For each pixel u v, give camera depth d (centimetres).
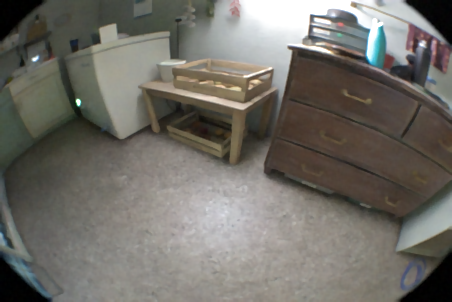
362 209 79.9
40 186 82.5
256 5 62.6
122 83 96.0
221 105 79.0
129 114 114.5
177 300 42.9
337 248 63.0
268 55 86.8
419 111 33.9
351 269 50.3
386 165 55.0
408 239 46.5
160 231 73.1
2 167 78.8
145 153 114.1
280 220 79.3
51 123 126.6
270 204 86.9
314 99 57.2
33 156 105.4
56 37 88.3
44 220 62.8
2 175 73.3
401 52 40.7
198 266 59.8
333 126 60.2
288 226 76.4
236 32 83.5
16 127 87.8
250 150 118.4
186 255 64.1
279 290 47.9
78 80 99.5
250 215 82.0
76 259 49.8
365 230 68.4
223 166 107.1
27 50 65.9
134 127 124.2
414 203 52.0
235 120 83.1
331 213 80.4
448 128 26.1
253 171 104.4
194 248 67.3
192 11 75.8
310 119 63.8
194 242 69.8
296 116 66.3
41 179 87.6
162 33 92.2
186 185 95.6
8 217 46.2
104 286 41.0
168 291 46.8
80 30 108.2
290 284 50.1
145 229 73.1
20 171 89.0
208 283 52.6
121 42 75.2
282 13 61.1
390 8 21.5
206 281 53.4
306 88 56.1
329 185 80.3
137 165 105.6
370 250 56.9
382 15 29.6
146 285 47.9
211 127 136.5
